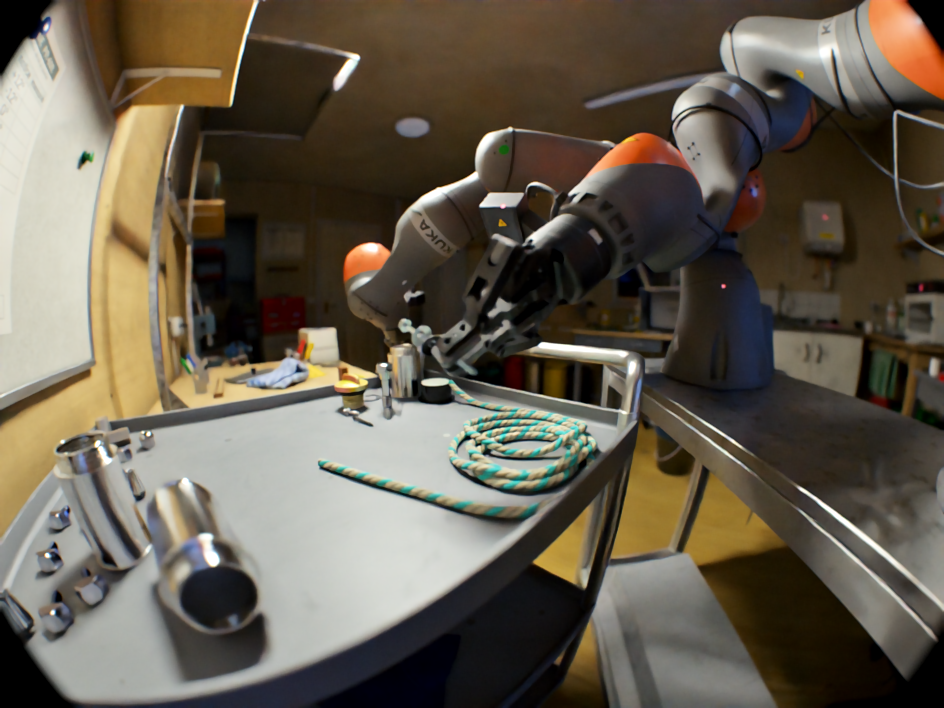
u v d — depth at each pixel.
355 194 3.369
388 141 2.285
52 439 0.094
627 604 0.517
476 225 0.581
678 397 0.394
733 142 0.221
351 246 3.436
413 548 0.163
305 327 2.843
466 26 1.035
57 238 0.106
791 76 0.150
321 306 3.244
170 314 0.814
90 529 0.053
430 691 0.218
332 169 2.667
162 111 0.359
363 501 0.210
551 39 1.112
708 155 0.257
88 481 0.062
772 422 0.254
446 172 3.091
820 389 0.318
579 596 0.381
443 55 1.270
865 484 0.093
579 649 0.557
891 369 0.569
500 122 2.082
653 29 0.863
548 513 0.169
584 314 2.847
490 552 0.136
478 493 0.227
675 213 0.247
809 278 1.377
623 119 1.853
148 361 0.524
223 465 0.227
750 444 0.221
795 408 0.274
